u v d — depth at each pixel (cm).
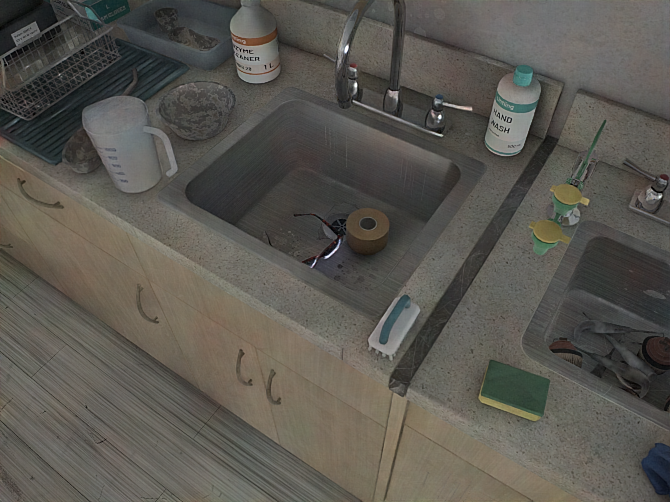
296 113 120.6
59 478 156.5
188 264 92.6
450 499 104.9
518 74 95.5
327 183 129.1
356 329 82.6
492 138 105.3
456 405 74.9
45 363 180.0
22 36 127.2
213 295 103.0
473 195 100.1
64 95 116.9
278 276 88.8
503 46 103.5
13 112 115.8
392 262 114.3
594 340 97.5
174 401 171.7
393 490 121.9
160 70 125.4
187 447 162.5
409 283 87.8
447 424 83.1
